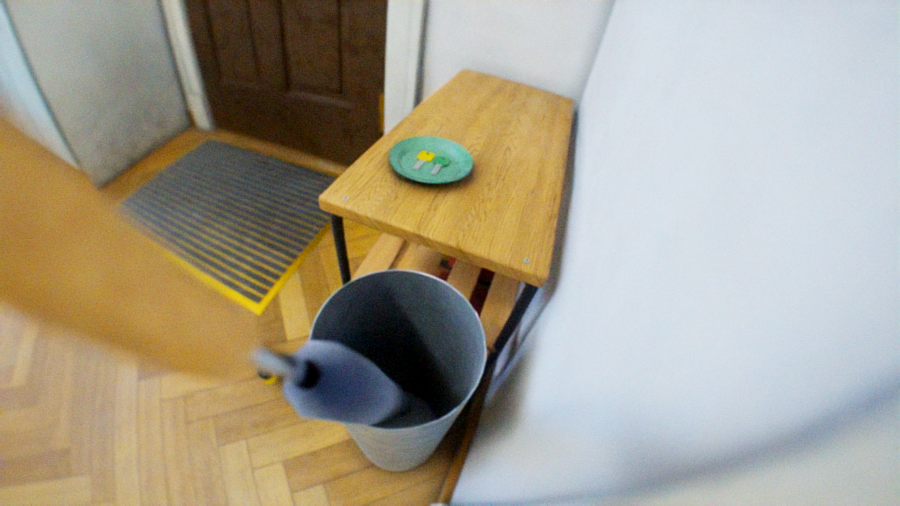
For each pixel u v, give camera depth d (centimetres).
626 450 12.3
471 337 39.0
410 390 69.8
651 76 25.7
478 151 53.6
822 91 6.6
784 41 8.5
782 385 6.2
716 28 14.4
